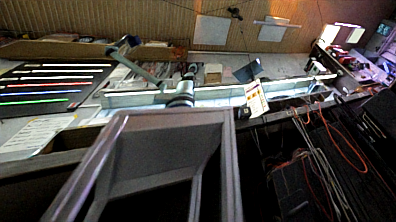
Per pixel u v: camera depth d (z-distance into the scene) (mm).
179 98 556
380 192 701
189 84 657
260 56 2660
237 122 841
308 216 549
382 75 2937
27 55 1301
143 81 1439
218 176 1000
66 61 1418
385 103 1035
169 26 1946
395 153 912
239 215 263
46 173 479
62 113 1046
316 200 599
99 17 1602
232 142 377
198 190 484
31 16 1377
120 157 386
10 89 1061
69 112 1066
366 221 586
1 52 1220
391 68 3372
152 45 1754
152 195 811
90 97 1207
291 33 2847
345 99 1301
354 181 729
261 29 2489
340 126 1020
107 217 600
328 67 2619
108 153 274
